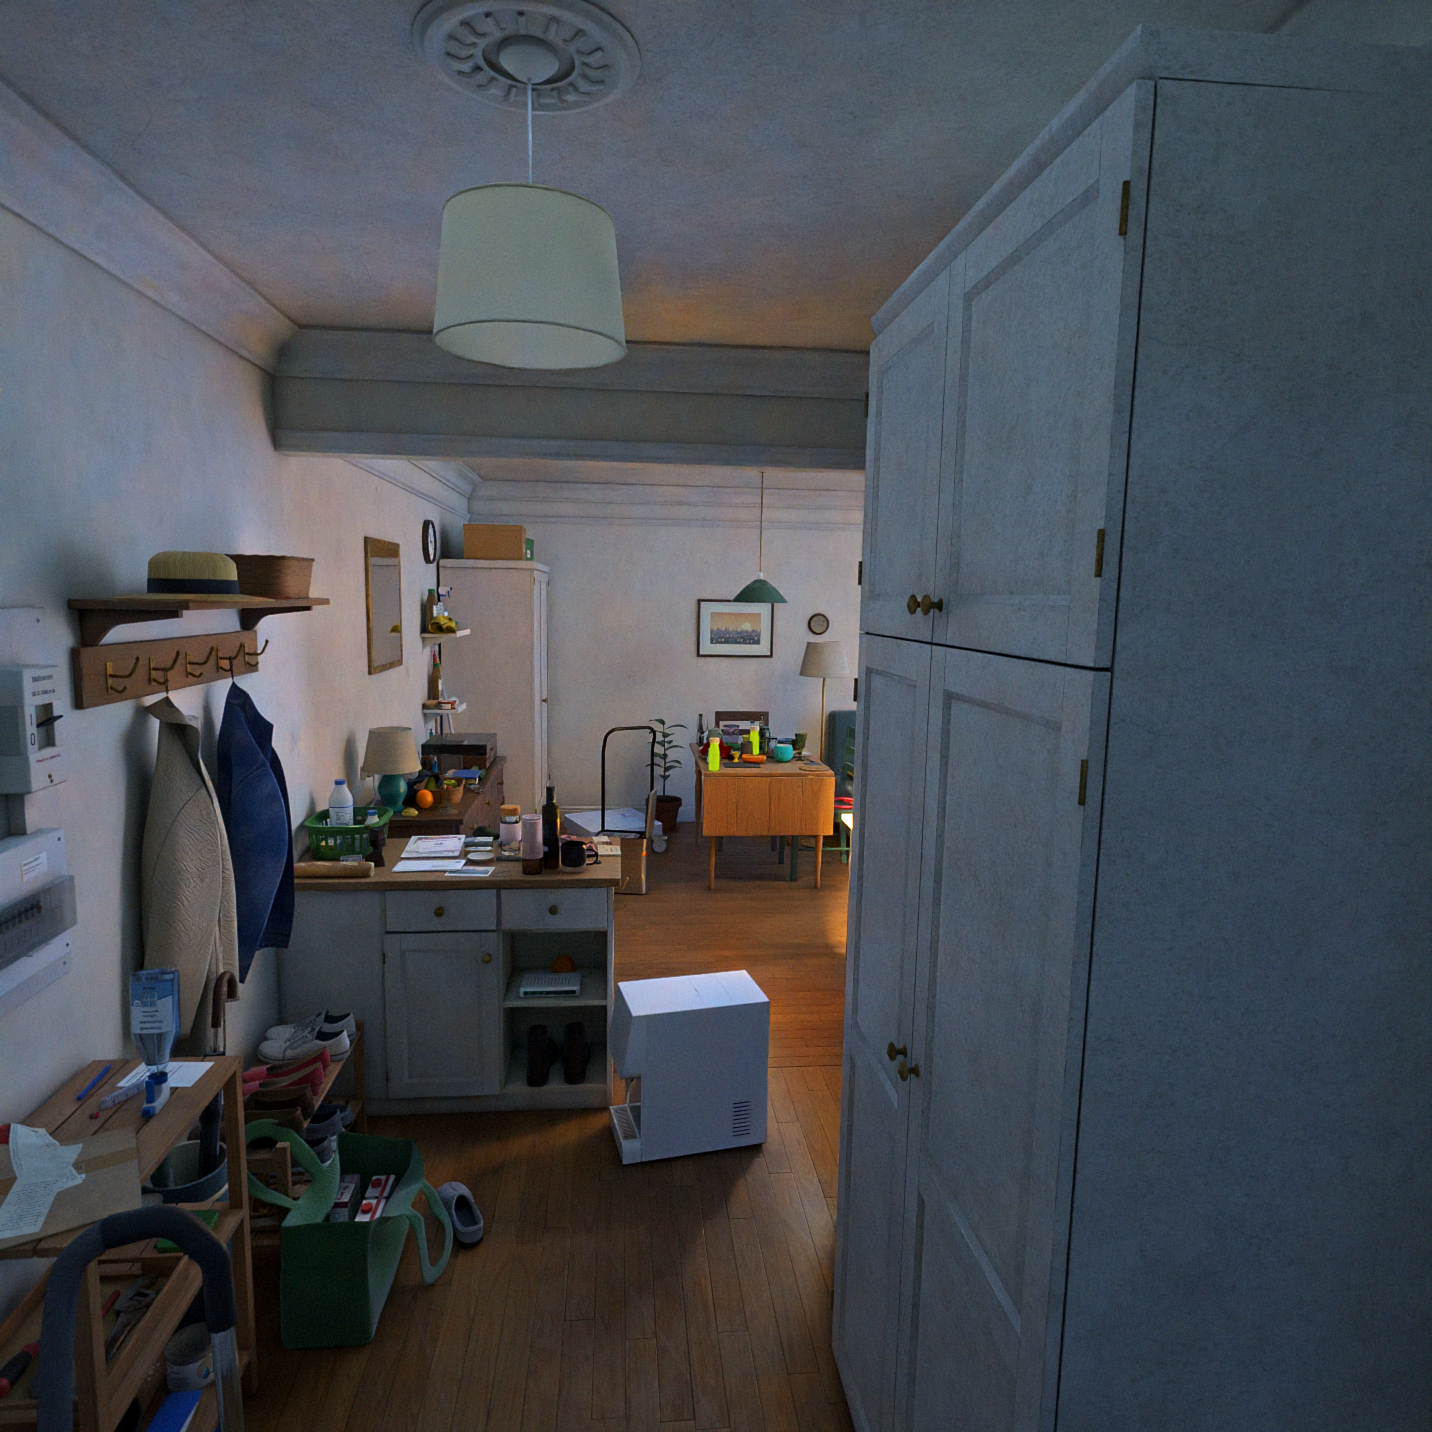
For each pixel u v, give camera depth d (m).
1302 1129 1.094
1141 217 0.935
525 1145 3.078
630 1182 2.894
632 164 1.788
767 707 7.443
